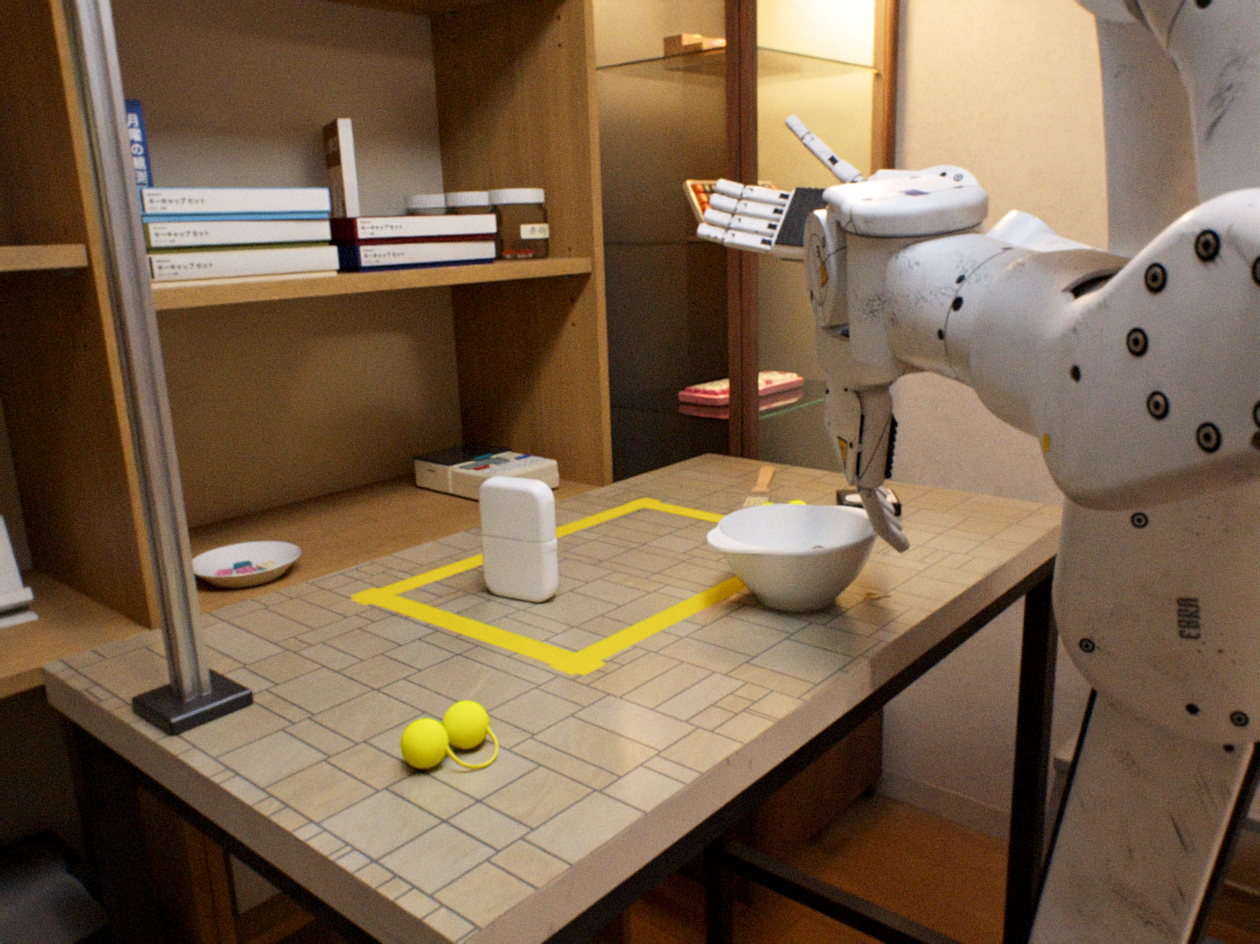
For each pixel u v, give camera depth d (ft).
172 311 3.849
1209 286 1.048
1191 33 1.107
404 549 3.657
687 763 2.040
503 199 3.986
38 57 2.683
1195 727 1.916
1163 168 1.909
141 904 2.770
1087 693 5.656
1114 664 1.990
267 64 3.997
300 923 3.542
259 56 3.969
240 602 3.018
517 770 2.036
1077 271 1.438
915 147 5.660
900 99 5.660
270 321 4.155
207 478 4.044
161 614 2.281
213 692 2.340
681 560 3.254
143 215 2.903
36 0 2.619
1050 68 5.115
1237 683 1.852
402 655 2.604
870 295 1.909
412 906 1.639
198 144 3.837
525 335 4.549
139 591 2.987
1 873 3.359
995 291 1.532
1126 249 1.967
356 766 2.072
